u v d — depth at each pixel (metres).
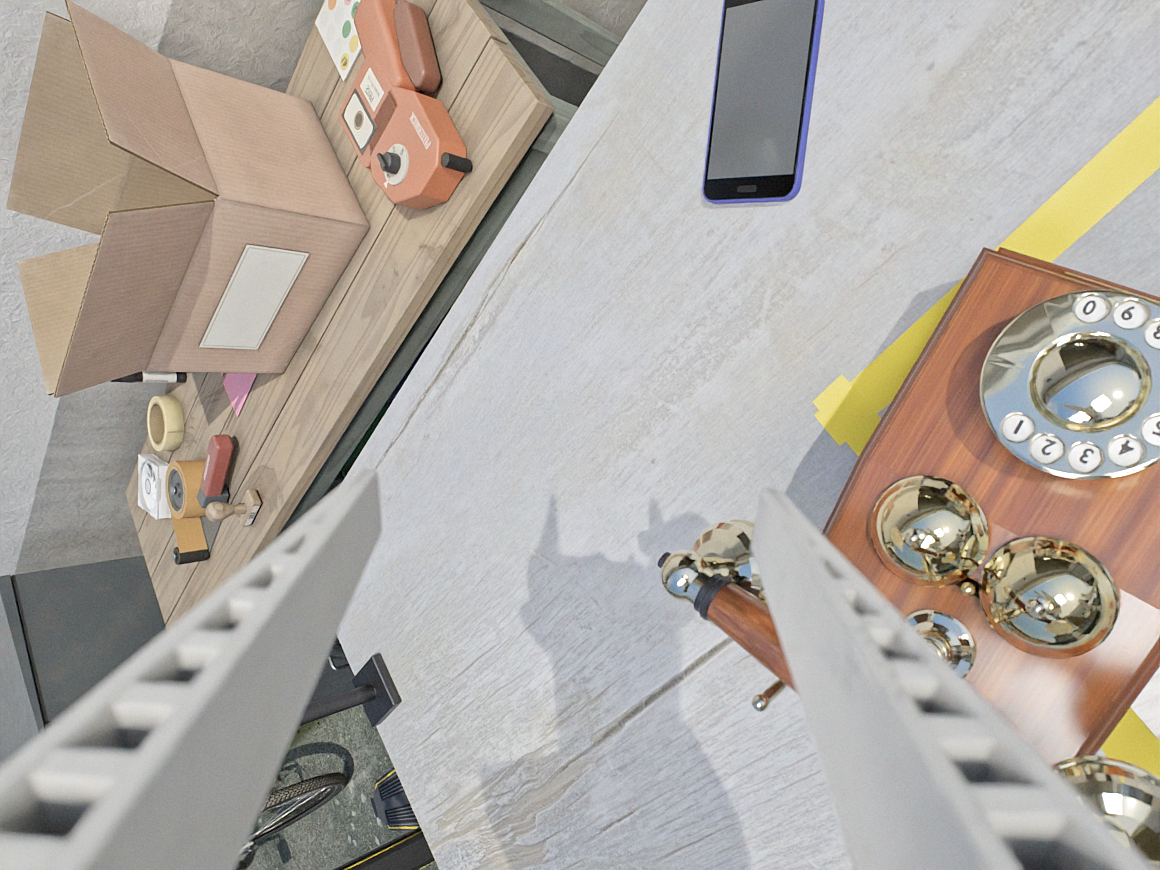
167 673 0.085
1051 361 0.280
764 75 0.456
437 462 0.713
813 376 0.457
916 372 0.337
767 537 0.138
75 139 0.884
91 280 0.719
